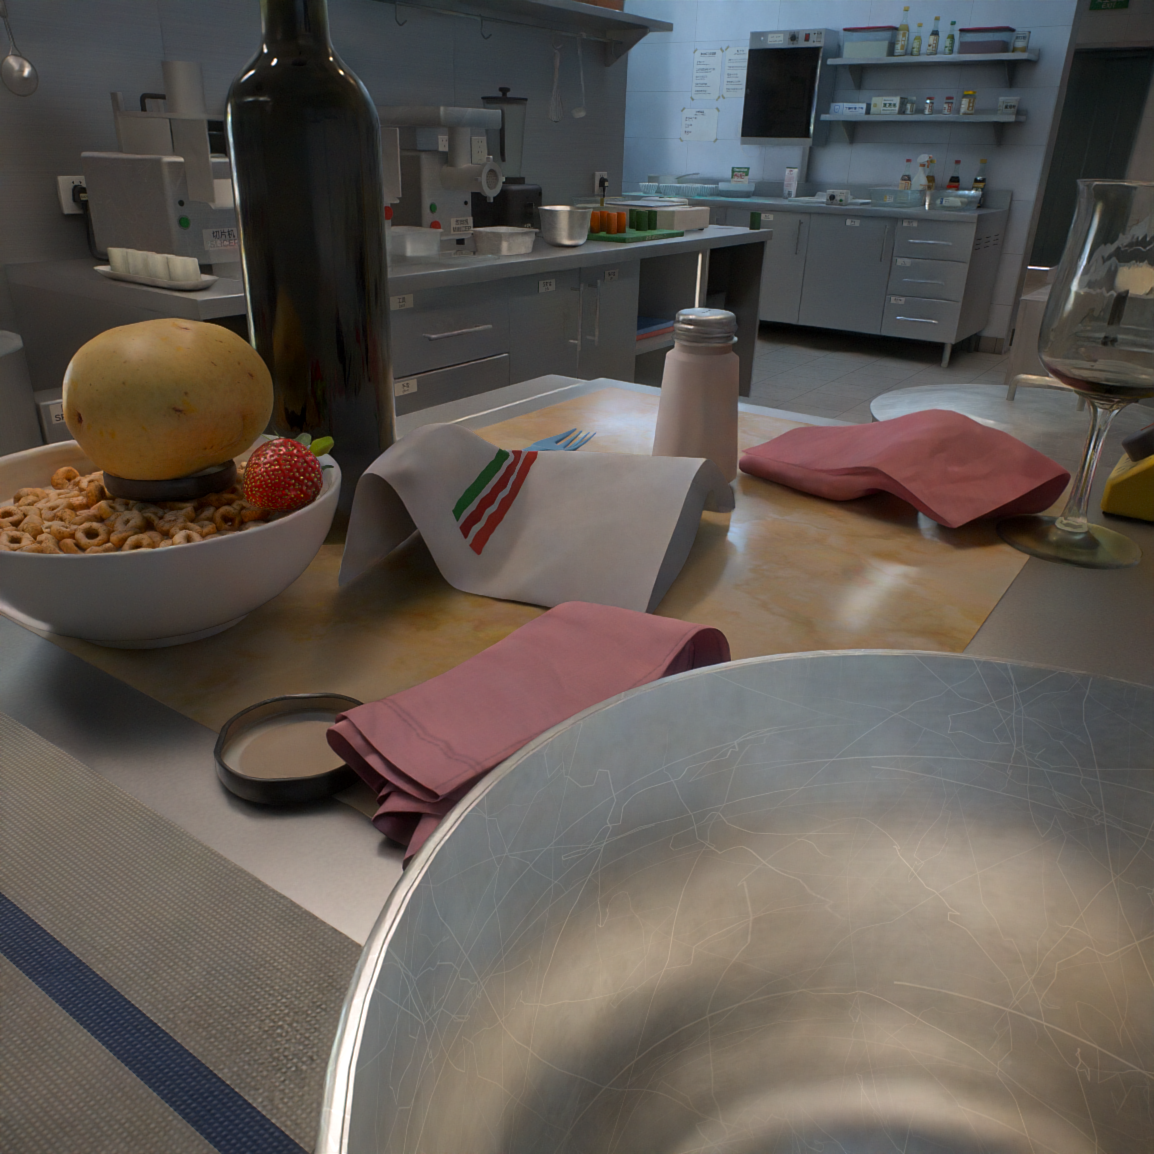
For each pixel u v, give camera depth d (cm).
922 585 48.8
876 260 561.5
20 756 31.9
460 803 13.7
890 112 576.9
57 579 34.7
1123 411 118.2
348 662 40.1
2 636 41.6
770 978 19.5
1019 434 109.3
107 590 35.2
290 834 30.3
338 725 31.7
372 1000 10.7
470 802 13.7
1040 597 48.0
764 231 386.7
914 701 18.3
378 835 30.3
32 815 29.2
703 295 363.7
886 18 582.6
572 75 379.4
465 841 13.5
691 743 17.5
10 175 224.3
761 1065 19.9
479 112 277.0
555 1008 16.1
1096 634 44.4
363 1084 10.0
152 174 212.0
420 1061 12.0
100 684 38.2
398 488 43.5
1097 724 17.6
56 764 31.5
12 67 205.8
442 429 47.8
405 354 242.1
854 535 54.9
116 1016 22.7
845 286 576.5
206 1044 22.1
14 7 216.9
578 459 52.1
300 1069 21.5
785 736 18.2
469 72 334.0
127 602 35.8
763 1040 19.8
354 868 28.9
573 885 16.1
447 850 13.0
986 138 571.6
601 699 34.7
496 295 265.0
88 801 29.9
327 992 23.5
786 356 582.5
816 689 18.1
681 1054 19.0
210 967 24.1
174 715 36.3
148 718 36.0
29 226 230.3
